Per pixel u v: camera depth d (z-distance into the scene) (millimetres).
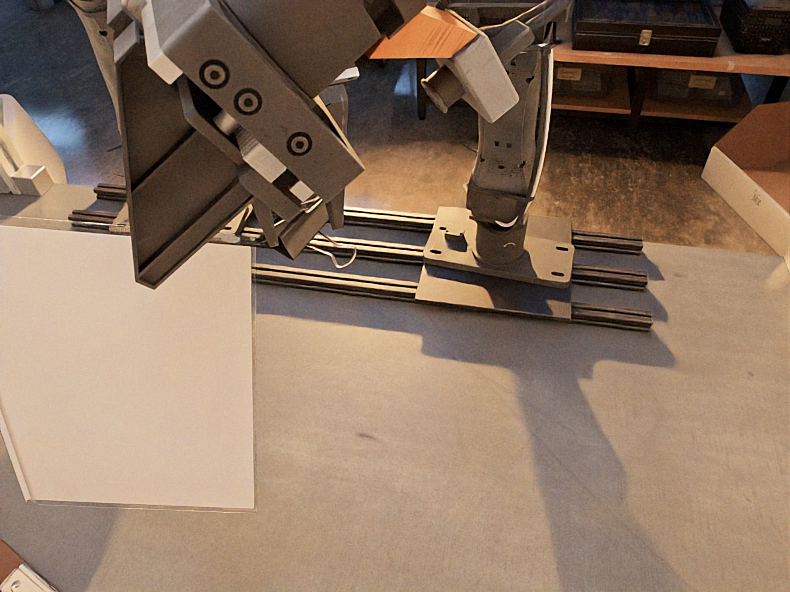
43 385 280
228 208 234
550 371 649
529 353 668
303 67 188
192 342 271
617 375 642
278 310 732
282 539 531
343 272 775
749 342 665
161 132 205
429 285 715
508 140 545
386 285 731
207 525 543
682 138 2501
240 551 525
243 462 318
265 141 176
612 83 2603
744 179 2065
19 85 3153
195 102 177
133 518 551
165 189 219
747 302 708
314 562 516
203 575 512
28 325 260
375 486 564
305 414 624
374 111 2772
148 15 176
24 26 3772
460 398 630
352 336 697
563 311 676
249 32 177
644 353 661
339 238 793
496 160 574
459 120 2681
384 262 786
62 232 236
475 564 509
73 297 254
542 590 492
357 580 504
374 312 723
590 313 680
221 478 324
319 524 540
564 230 776
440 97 236
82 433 299
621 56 1971
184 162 215
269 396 642
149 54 155
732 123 2379
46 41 3572
